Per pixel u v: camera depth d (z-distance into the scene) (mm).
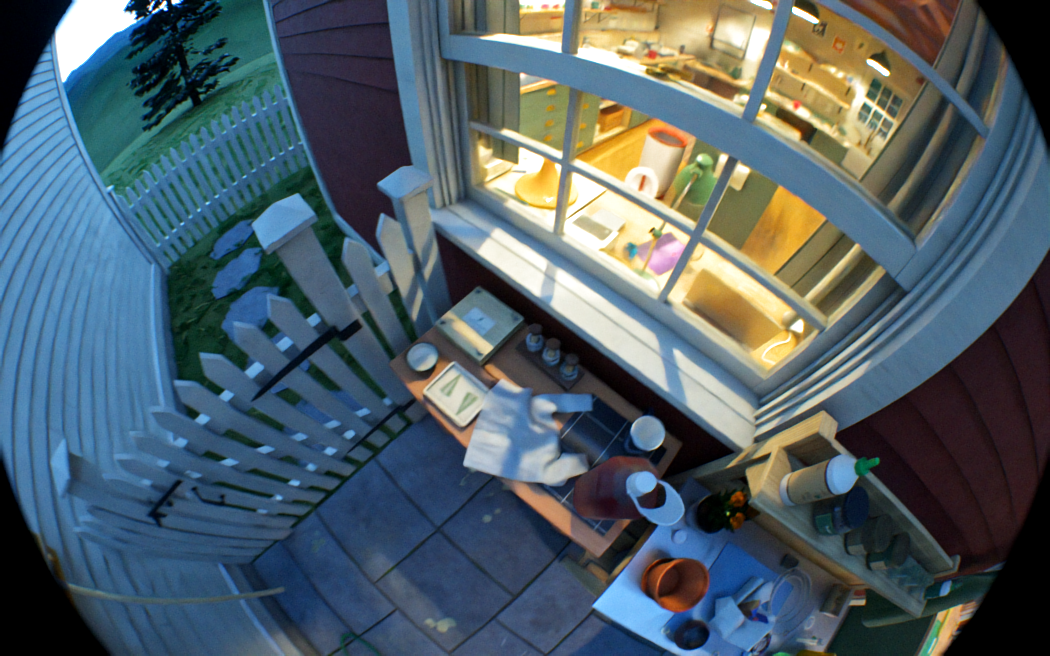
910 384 250
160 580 345
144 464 381
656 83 382
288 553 1053
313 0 664
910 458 279
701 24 3000
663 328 741
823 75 2297
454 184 934
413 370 893
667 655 844
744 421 610
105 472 286
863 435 371
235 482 703
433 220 945
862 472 248
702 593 471
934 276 199
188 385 475
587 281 814
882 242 262
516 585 1108
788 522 359
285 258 571
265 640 571
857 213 276
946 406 202
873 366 302
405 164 958
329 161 1545
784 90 2849
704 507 626
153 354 1286
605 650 899
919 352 226
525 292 829
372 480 1346
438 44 580
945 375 201
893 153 262
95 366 628
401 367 896
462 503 1323
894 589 184
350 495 1288
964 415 166
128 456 337
